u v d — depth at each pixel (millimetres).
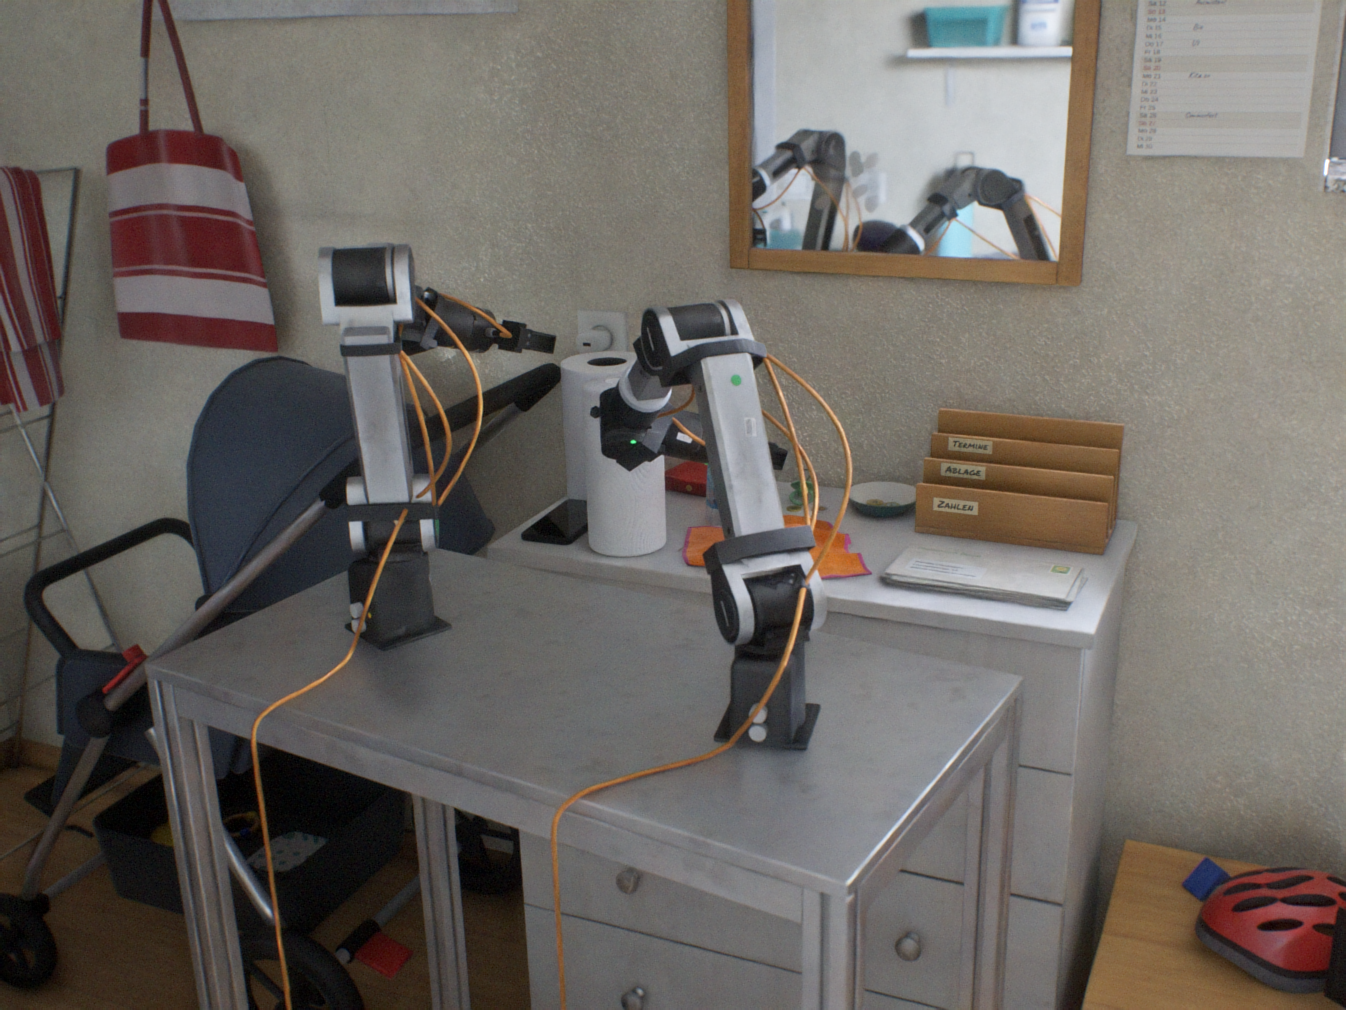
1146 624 2020
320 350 2458
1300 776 1999
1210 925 1785
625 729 1384
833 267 2019
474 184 2235
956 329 1998
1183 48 1764
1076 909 1903
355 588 1584
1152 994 1741
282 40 2295
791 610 1331
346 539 1952
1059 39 1815
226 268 2402
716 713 1411
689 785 1281
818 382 2106
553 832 1246
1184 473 1933
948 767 1306
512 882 2557
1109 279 1894
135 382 2654
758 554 1332
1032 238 1905
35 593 2217
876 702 1426
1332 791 1988
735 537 1334
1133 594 2014
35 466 2782
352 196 2334
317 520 1827
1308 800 2005
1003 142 1882
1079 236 1871
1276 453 1878
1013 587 1711
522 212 2217
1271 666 1968
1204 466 1920
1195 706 2029
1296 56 1718
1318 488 1870
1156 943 1834
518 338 1762
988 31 1846
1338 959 1703
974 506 1892
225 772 2153
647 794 1268
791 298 2082
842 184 1986
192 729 1580
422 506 1548
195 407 2614
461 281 2300
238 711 1490
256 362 2108
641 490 1848
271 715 1459
